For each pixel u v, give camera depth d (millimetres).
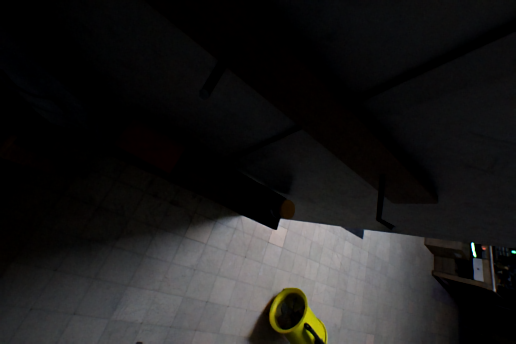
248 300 1683
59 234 1118
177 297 1396
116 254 1245
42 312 1040
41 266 1062
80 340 1102
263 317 1736
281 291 1877
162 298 1346
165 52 287
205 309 1486
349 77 221
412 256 3466
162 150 522
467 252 3593
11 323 977
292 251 2017
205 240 1559
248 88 295
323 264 2233
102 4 248
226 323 1555
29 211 1067
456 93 196
